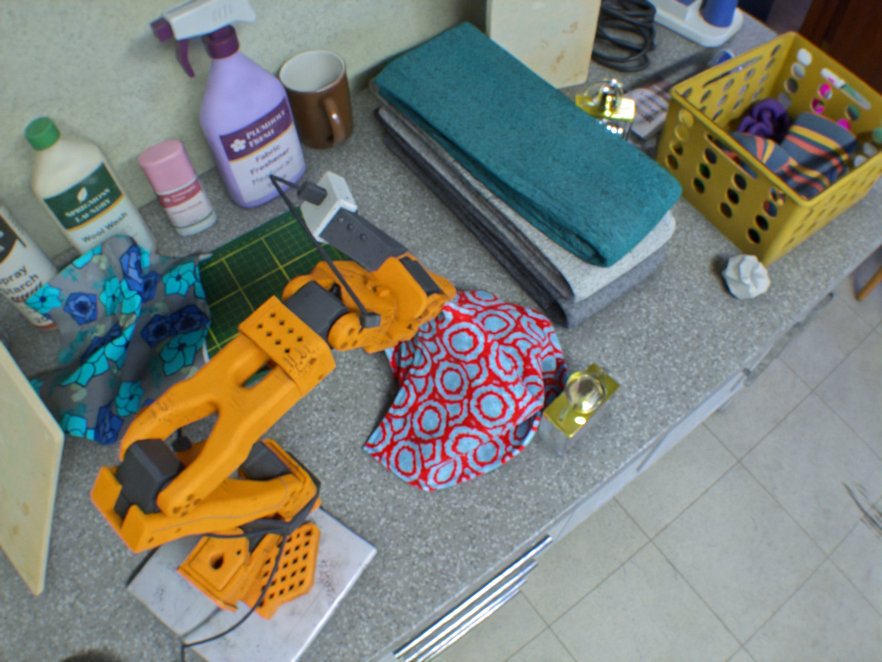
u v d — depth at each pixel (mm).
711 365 648
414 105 674
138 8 610
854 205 749
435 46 717
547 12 744
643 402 631
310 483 487
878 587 1356
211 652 516
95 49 612
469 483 597
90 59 616
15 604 546
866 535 1417
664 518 1465
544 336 624
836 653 1293
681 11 894
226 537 467
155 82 684
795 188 709
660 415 624
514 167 624
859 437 1538
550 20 756
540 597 1390
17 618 540
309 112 752
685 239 727
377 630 536
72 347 678
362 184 779
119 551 572
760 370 858
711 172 694
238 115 652
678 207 750
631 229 585
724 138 645
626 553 1429
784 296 686
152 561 554
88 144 601
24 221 698
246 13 591
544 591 1396
